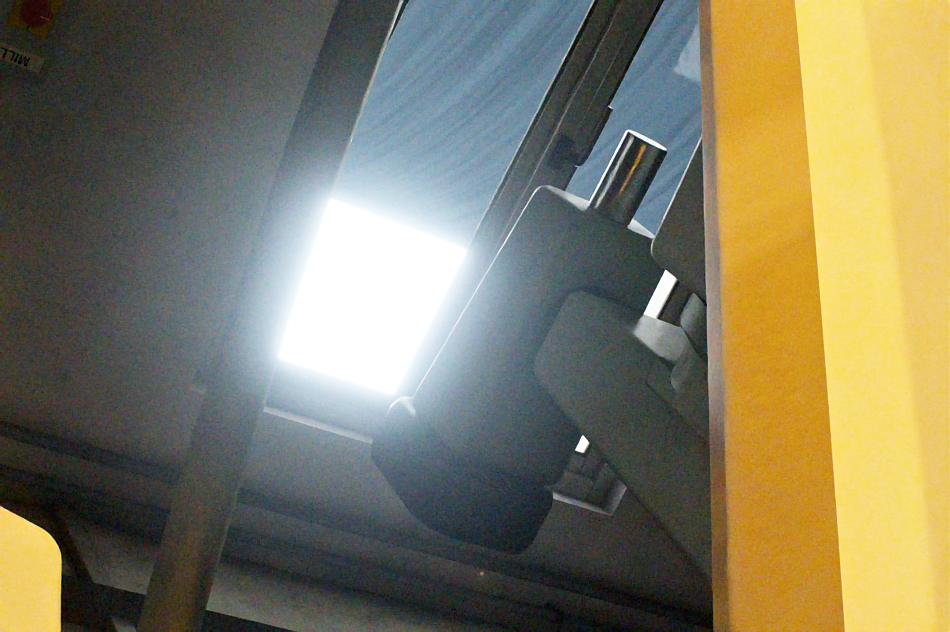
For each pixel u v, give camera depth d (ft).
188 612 9.099
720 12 0.266
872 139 0.228
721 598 0.205
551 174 11.336
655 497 7.129
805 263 0.223
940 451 0.199
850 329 0.212
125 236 10.228
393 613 11.650
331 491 11.430
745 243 0.233
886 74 0.240
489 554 12.109
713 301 0.236
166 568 9.109
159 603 9.084
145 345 10.538
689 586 12.920
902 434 0.197
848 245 0.220
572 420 7.691
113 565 10.382
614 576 12.609
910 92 0.245
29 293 10.131
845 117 0.234
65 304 10.243
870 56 0.238
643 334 7.655
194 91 10.054
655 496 7.131
